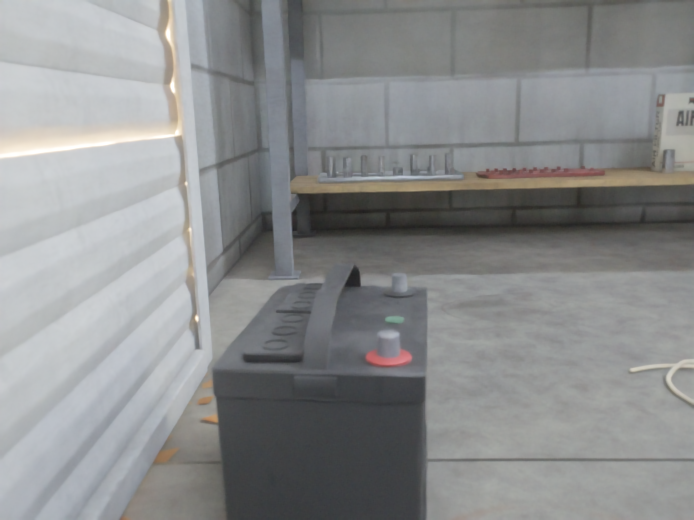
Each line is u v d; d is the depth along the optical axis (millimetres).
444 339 1080
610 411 814
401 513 531
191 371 874
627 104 2002
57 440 531
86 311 598
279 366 522
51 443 522
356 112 2025
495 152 2042
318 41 1982
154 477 691
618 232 1948
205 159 1352
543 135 2027
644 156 2034
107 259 638
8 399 460
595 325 1132
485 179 1746
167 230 835
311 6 1959
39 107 530
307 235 2018
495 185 1676
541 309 1228
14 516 467
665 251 1683
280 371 514
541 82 1992
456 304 1271
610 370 939
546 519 606
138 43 768
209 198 1382
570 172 1764
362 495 531
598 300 1276
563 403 838
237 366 524
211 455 732
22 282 481
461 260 1640
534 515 612
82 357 579
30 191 495
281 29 1390
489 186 1677
